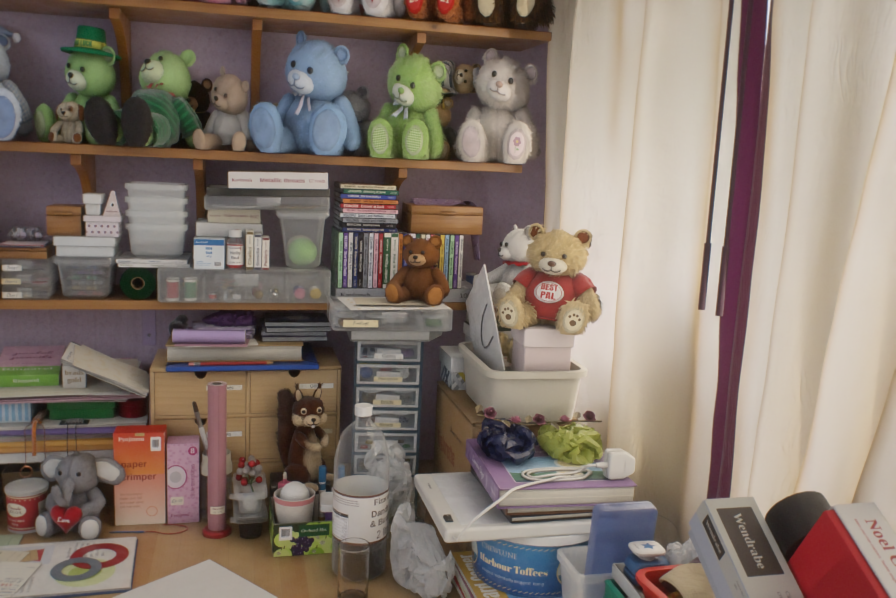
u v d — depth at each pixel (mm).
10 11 1827
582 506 1423
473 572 1528
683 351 1449
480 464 1497
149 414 1800
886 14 988
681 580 1201
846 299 953
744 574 926
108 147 1717
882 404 966
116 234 1753
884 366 951
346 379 2146
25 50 1847
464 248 2158
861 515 890
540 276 1620
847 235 1045
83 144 1706
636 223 1461
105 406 1808
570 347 1612
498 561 1450
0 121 1583
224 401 1694
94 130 1648
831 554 883
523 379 1590
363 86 1962
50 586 1492
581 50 1702
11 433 1736
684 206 1426
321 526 1667
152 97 1718
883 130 905
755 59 1202
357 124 1823
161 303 1795
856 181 1030
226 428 1713
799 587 933
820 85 1015
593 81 1698
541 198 2183
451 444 1784
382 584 1569
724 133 1249
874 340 943
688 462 1380
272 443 1865
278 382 1845
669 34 1392
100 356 1821
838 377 969
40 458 1769
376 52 2022
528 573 1432
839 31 998
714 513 981
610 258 1692
